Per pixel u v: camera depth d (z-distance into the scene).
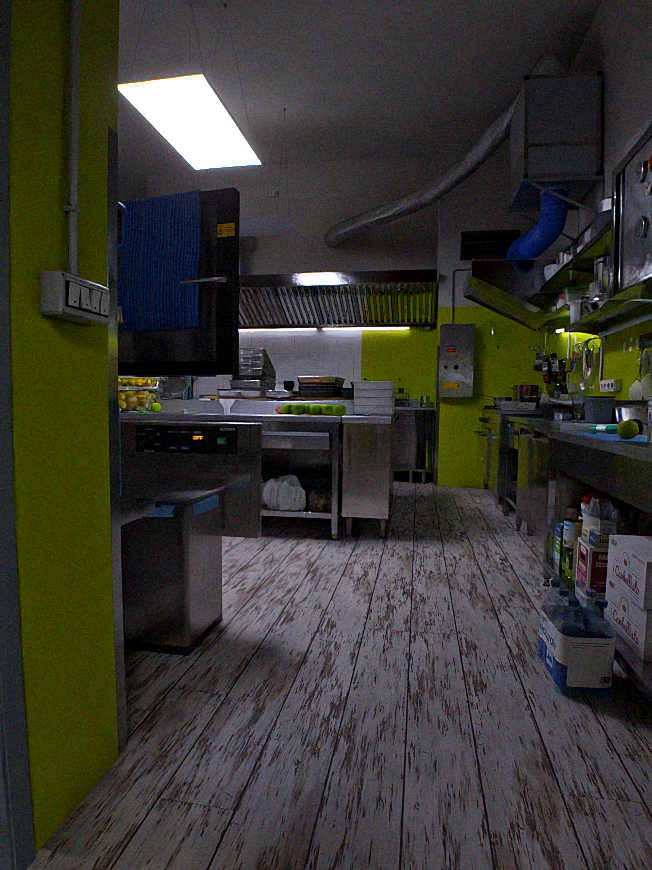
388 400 3.766
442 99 5.177
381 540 3.517
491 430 4.785
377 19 4.064
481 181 5.587
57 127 1.032
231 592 2.514
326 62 4.623
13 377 0.945
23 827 0.962
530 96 3.820
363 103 5.280
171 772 1.263
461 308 5.714
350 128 5.784
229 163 4.046
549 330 5.398
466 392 5.627
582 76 3.745
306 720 1.493
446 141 5.623
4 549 0.922
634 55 3.188
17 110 0.924
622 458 1.662
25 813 0.968
